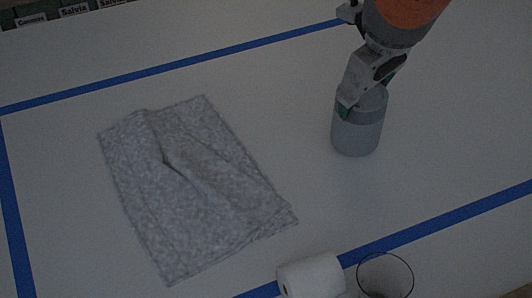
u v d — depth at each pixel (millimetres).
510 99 1182
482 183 1033
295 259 921
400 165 1058
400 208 992
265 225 948
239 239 933
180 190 1005
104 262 911
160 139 1064
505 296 868
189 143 1066
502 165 1062
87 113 1133
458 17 1371
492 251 938
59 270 900
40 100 1155
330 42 1298
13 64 1227
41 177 1024
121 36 1298
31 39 1285
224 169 1028
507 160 1071
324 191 1014
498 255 933
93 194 1000
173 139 1065
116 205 986
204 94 1169
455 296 883
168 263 907
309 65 1243
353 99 931
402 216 981
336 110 1014
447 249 939
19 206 981
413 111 1154
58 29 1311
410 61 1258
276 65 1241
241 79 1208
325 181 1029
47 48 1265
